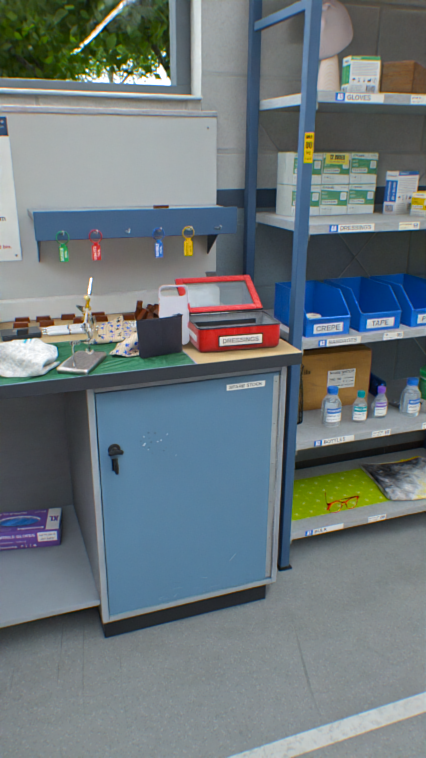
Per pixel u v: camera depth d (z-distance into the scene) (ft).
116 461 5.138
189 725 5.072
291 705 5.258
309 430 6.733
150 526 5.517
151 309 6.319
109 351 5.258
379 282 6.713
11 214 5.952
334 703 5.280
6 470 6.832
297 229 5.657
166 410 5.183
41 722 5.096
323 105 5.661
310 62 5.162
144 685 5.448
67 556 6.323
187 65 6.479
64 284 6.357
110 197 6.224
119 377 4.782
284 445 6.470
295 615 6.275
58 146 5.905
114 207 6.167
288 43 6.436
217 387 5.276
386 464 8.325
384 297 6.661
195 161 6.392
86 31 19.351
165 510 5.515
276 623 6.167
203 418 5.331
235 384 5.324
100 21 17.115
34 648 5.849
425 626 6.141
